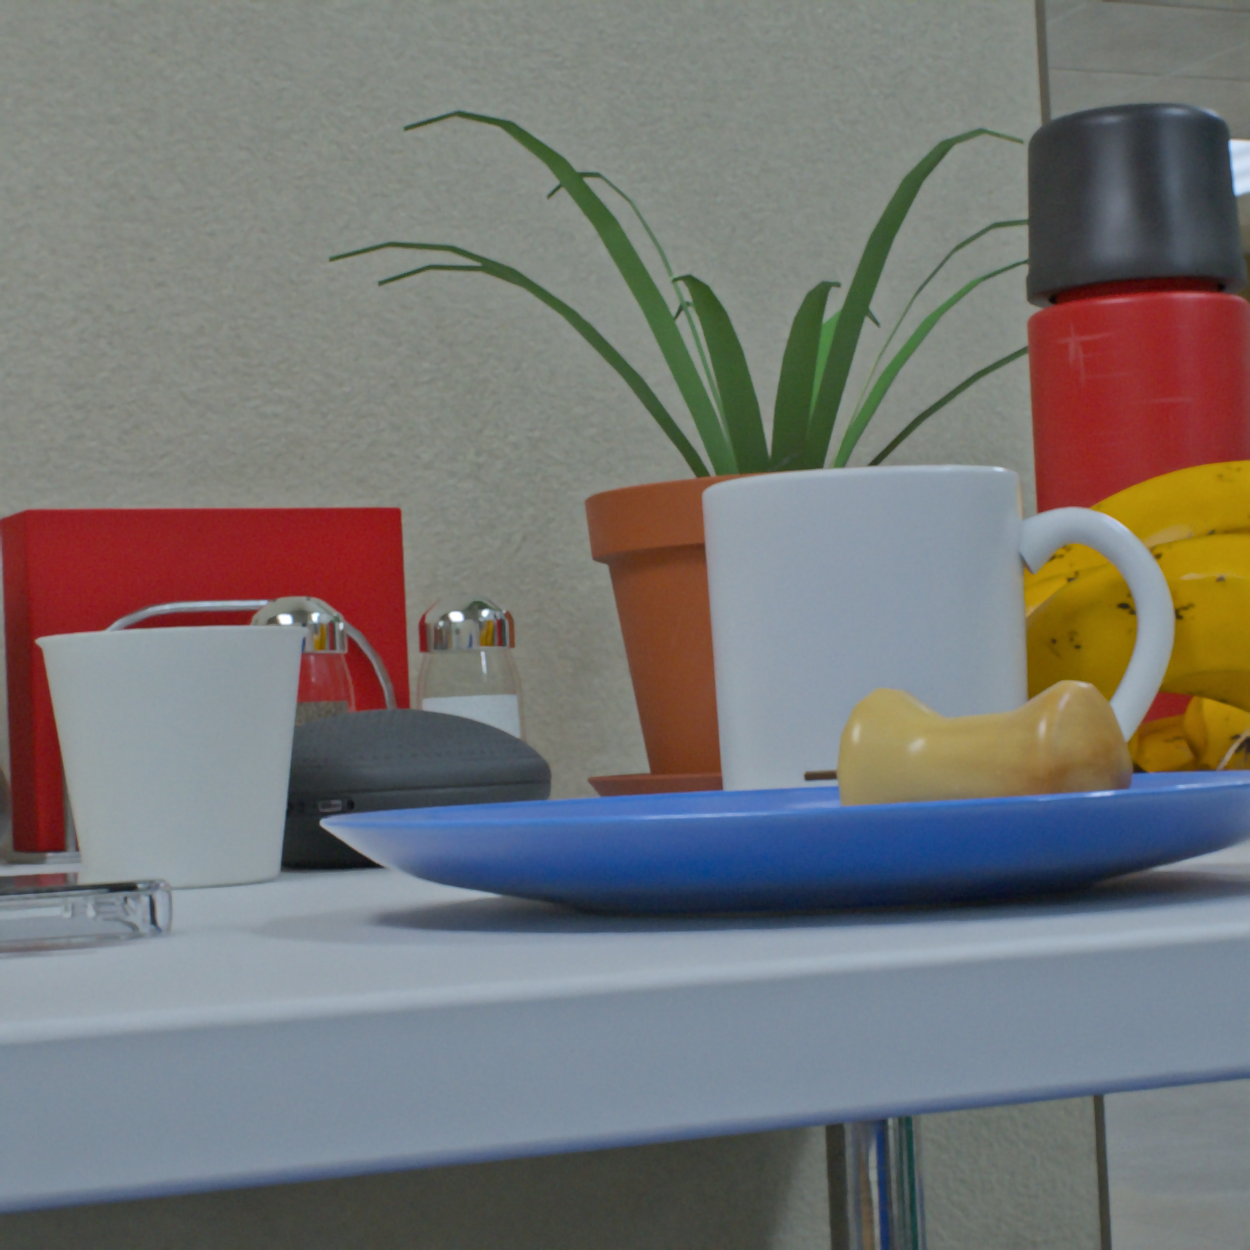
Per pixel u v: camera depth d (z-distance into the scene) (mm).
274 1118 386
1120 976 441
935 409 1102
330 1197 1185
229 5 1197
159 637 748
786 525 689
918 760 580
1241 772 608
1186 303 951
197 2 1192
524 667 1234
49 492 1155
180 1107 381
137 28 1181
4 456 1148
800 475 688
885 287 1316
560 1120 402
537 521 1240
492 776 840
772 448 1083
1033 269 981
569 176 1056
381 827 515
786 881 490
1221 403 955
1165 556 727
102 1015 380
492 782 840
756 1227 1263
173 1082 380
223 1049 383
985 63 1345
